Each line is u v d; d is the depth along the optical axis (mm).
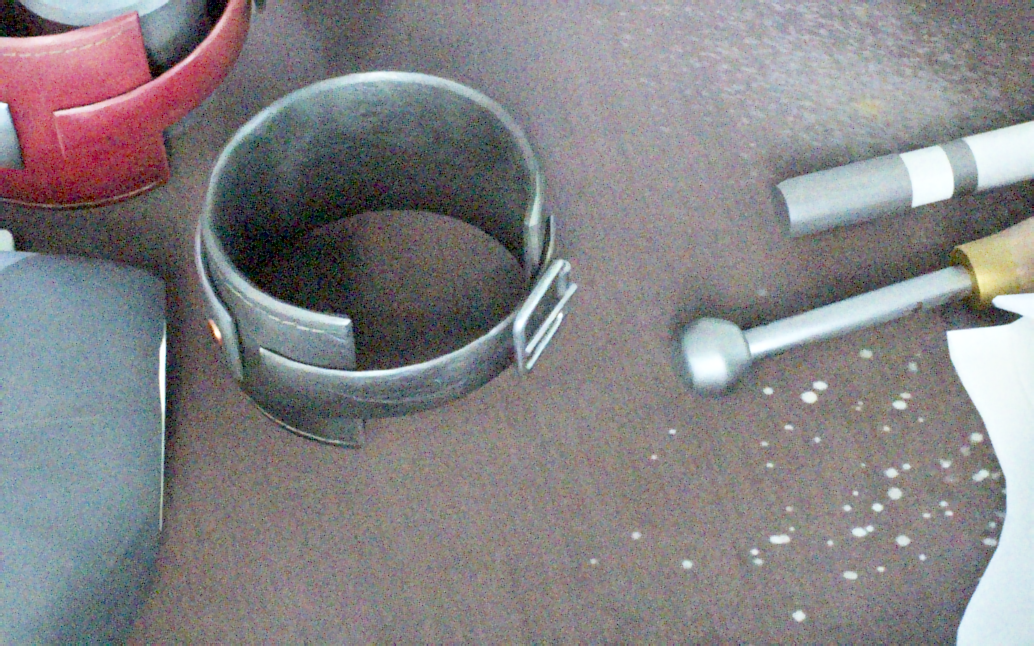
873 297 760
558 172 817
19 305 717
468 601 720
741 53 847
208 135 829
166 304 787
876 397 761
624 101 835
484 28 856
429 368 720
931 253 794
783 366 768
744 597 719
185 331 781
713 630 713
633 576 724
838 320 757
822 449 750
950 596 718
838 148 821
